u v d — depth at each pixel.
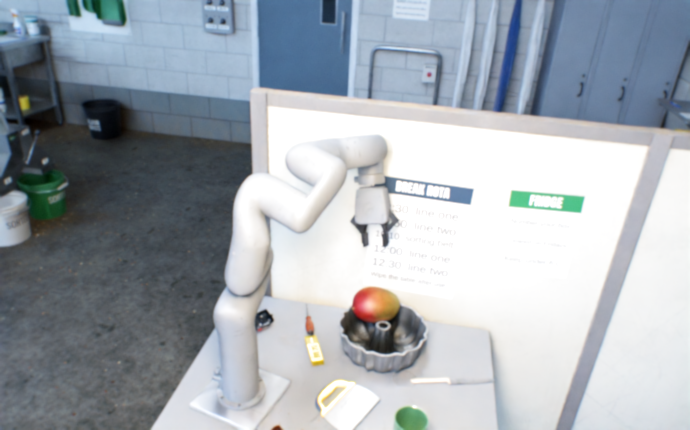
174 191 4.136
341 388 1.440
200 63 4.883
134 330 2.686
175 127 5.223
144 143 5.016
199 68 4.906
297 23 4.576
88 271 3.118
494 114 1.465
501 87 4.174
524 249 1.631
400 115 1.497
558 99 4.062
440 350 1.599
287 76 4.802
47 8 4.891
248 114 5.031
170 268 3.196
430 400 1.421
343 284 1.805
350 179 1.624
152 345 2.597
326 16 4.506
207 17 4.606
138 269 3.166
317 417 1.348
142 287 3.011
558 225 1.577
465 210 1.605
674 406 1.803
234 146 5.079
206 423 1.311
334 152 1.249
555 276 1.655
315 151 1.171
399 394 1.433
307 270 1.804
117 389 2.336
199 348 2.598
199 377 1.445
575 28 3.821
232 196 4.116
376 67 4.633
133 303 2.878
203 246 3.440
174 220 3.725
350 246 1.732
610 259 1.598
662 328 1.675
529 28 4.287
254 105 1.553
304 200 1.111
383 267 1.746
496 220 1.604
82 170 4.388
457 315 1.783
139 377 2.407
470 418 1.374
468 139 1.506
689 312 1.634
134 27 4.835
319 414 1.357
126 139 5.083
